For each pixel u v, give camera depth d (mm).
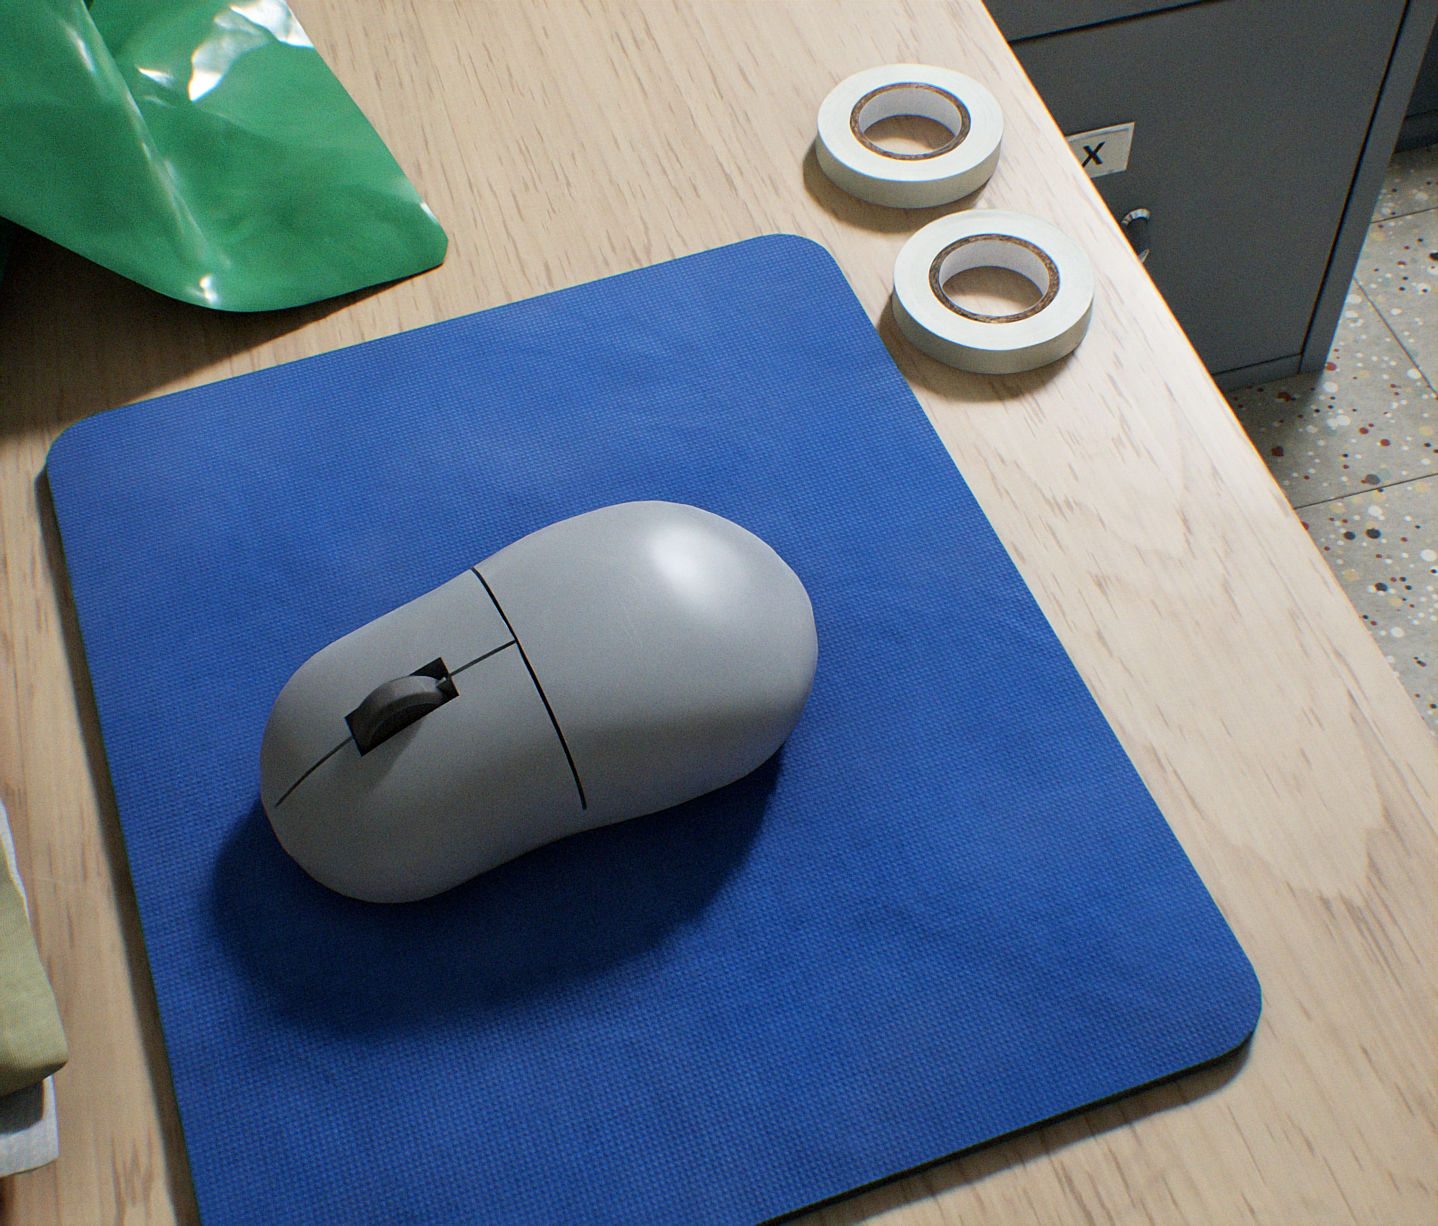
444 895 376
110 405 463
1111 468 440
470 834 359
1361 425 1432
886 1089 349
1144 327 467
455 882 367
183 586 424
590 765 360
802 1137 344
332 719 369
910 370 461
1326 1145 344
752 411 449
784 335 464
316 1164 344
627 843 381
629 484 437
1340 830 382
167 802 391
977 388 457
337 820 362
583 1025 358
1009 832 380
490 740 359
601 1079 352
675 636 368
